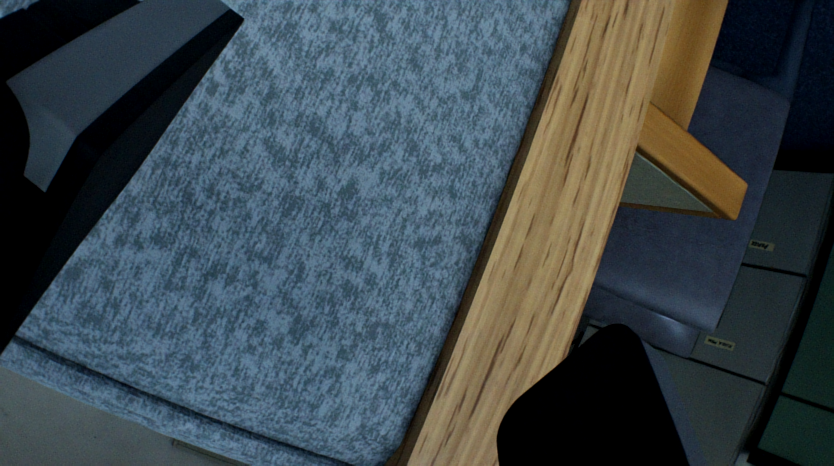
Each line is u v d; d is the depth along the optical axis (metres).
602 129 0.188
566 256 0.182
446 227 0.169
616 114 0.190
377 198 0.159
